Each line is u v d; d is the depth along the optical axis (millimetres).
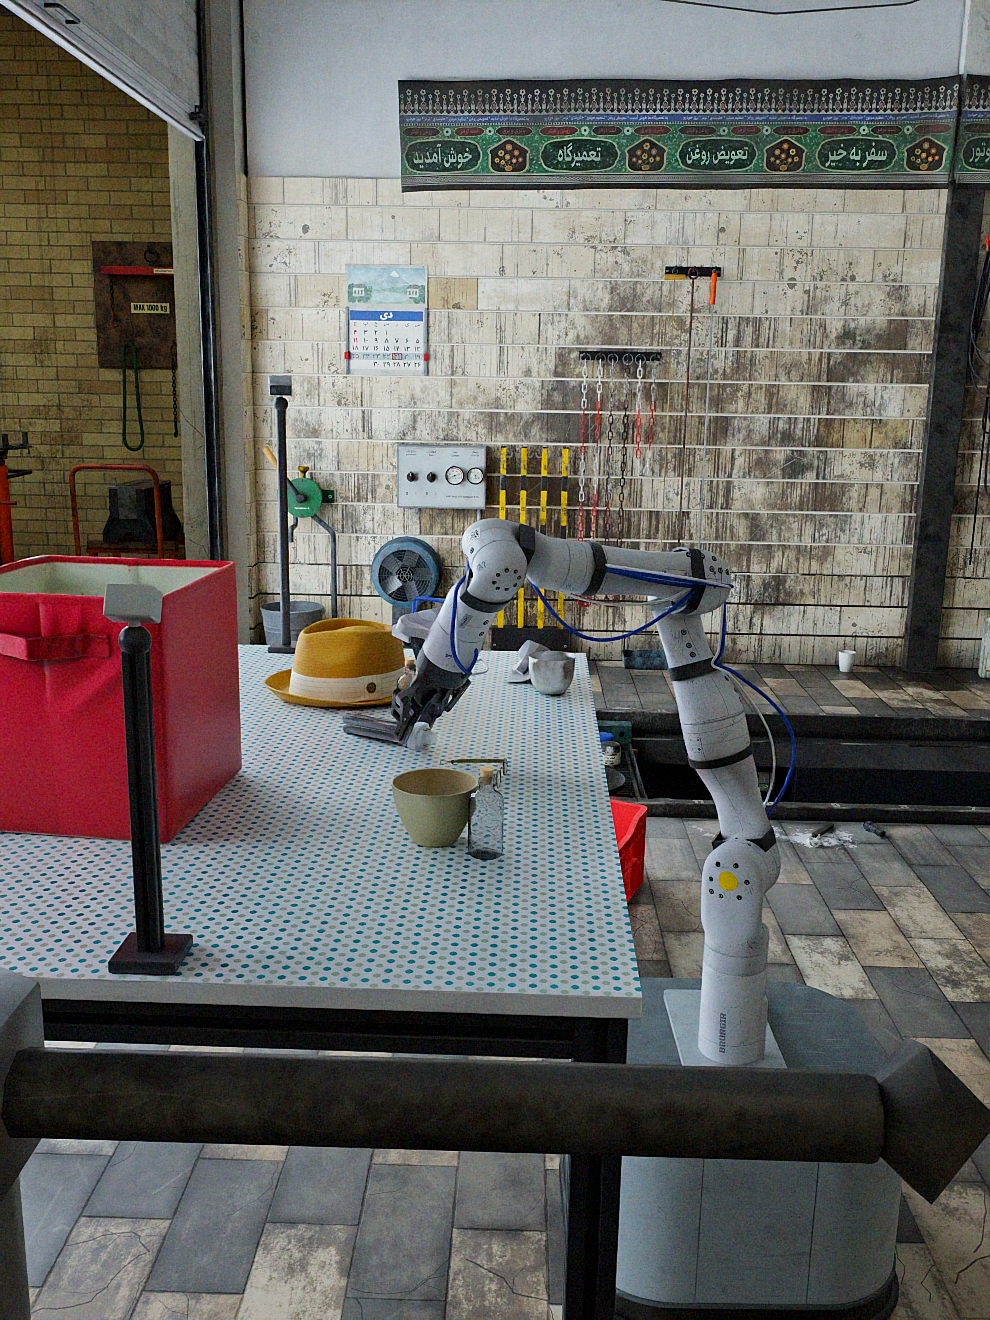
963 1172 2010
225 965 1086
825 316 5241
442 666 1620
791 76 5045
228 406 5273
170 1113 132
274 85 5102
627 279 5226
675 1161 1584
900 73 5032
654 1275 1627
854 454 5372
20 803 1367
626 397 5298
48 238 6233
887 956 2764
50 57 6035
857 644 5568
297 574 5558
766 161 5093
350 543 5519
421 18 5029
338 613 5595
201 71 4949
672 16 5004
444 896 1238
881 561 5478
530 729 1831
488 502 5461
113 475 6504
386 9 5024
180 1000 1059
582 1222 1107
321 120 5129
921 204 5128
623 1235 1634
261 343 5326
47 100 6081
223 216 5094
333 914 1192
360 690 1952
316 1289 1728
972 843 3455
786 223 5158
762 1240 1611
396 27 5039
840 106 5037
